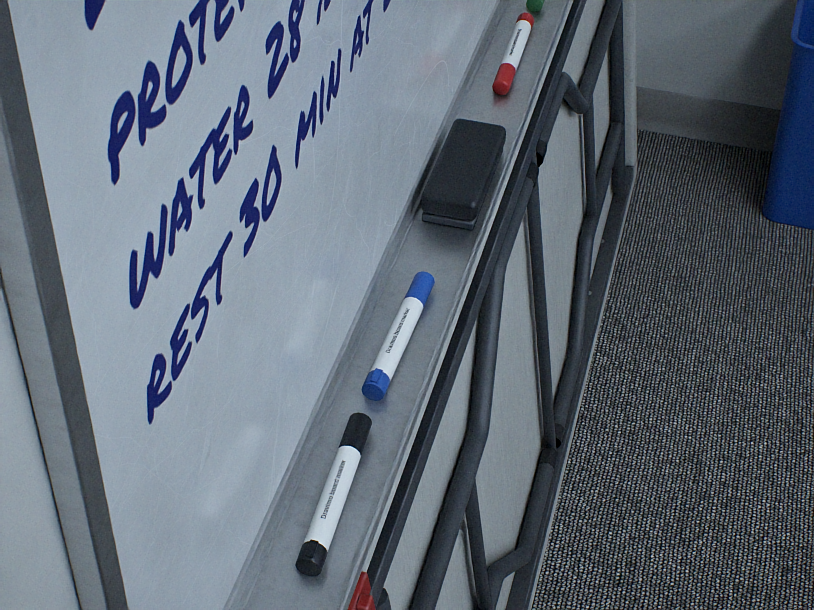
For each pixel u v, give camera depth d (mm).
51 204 505
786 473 2187
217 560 818
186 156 632
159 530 701
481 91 1344
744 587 2016
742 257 2599
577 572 2029
